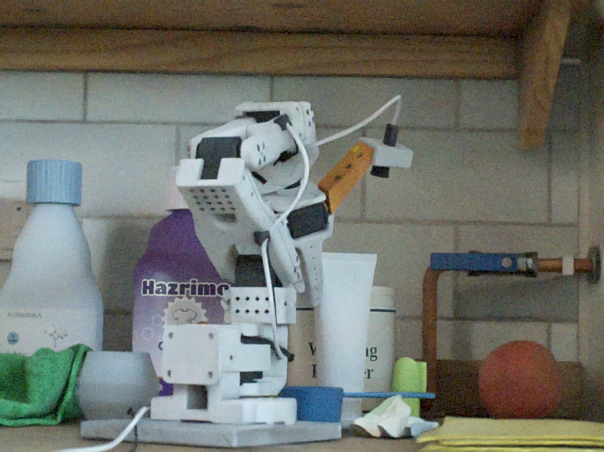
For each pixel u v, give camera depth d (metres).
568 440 0.952
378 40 1.502
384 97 1.518
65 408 1.205
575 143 1.515
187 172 1.011
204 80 1.518
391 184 1.510
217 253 1.078
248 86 1.518
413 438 1.100
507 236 1.507
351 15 1.424
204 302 1.345
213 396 1.014
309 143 1.150
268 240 1.046
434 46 1.502
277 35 1.502
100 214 1.507
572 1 1.351
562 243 1.507
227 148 1.021
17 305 1.358
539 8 1.367
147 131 1.514
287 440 0.997
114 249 1.504
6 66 1.498
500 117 1.517
